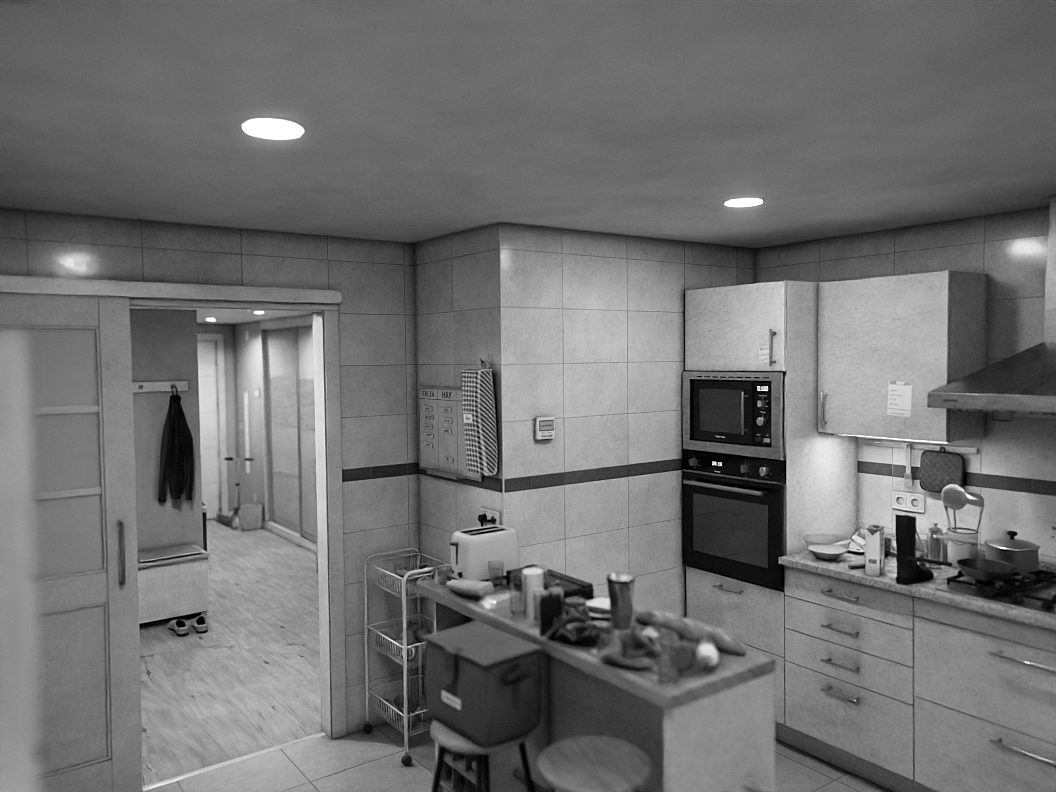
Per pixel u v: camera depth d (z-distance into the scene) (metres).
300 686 4.585
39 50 1.549
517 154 2.348
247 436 9.219
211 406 9.355
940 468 3.699
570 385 3.771
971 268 3.599
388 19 1.410
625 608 2.665
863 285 3.651
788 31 1.487
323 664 3.996
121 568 3.301
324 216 3.335
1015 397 3.015
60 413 3.202
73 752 3.271
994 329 3.532
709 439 4.065
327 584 3.924
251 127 2.027
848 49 1.581
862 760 3.541
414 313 4.148
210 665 4.925
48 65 1.627
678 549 4.225
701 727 2.256
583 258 3.796
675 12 1.396
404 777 3.582
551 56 1.589
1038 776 2.926
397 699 4.002
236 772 3.654
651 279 4.057
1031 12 1.432
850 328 3.709
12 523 0.973
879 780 3.482
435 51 1.557
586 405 3.832
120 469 3.325
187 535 6.070
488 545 3.268
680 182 2.758
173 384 5.964
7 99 1.836
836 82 1.770
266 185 2.735
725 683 2.305
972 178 2.781
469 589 3.020
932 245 3.732
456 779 3.299
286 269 3.755
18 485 0.975
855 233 4.004
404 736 3.680
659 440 4.122
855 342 3.692
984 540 3.597
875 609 3.392
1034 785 2.938
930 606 3.206
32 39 1.497
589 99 1.856
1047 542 3.400
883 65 1.673
